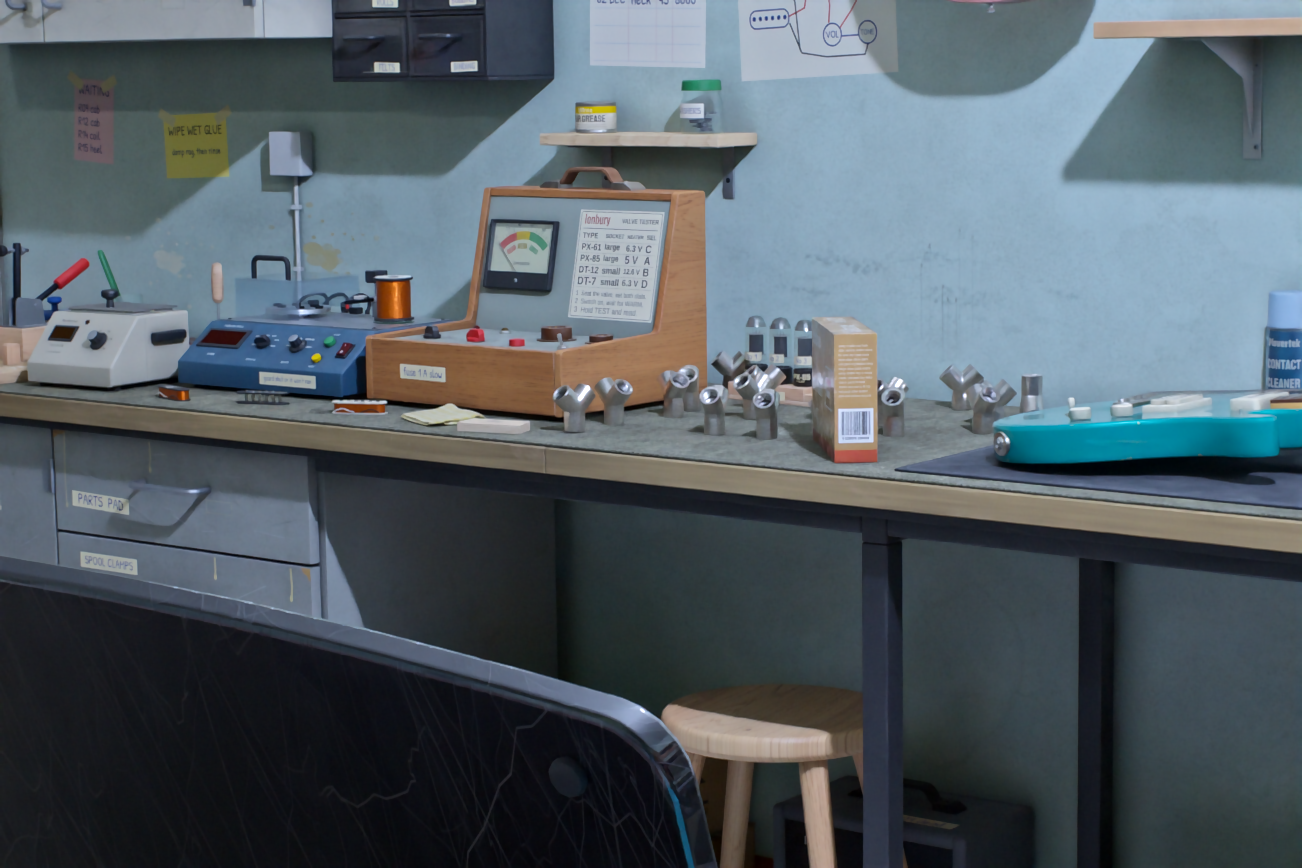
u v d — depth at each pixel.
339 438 3.537
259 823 0.858
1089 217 3.517
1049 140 3.539
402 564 3.783
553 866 0.781
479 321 3.870
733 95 3.837
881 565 3.095
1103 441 2.975
